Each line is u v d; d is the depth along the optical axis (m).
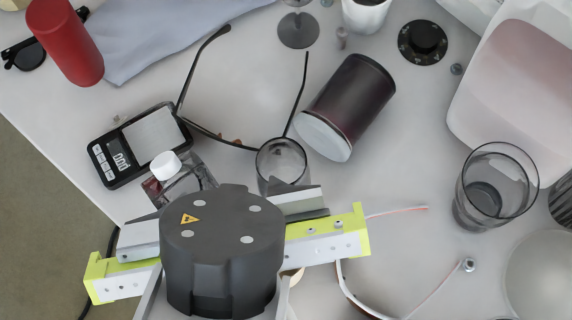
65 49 0.826
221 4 0.990
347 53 1.001
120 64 0.985
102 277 0.470
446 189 0.961
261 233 0.354
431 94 0.989
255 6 0.998
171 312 0.359
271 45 1.002
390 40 1.006
